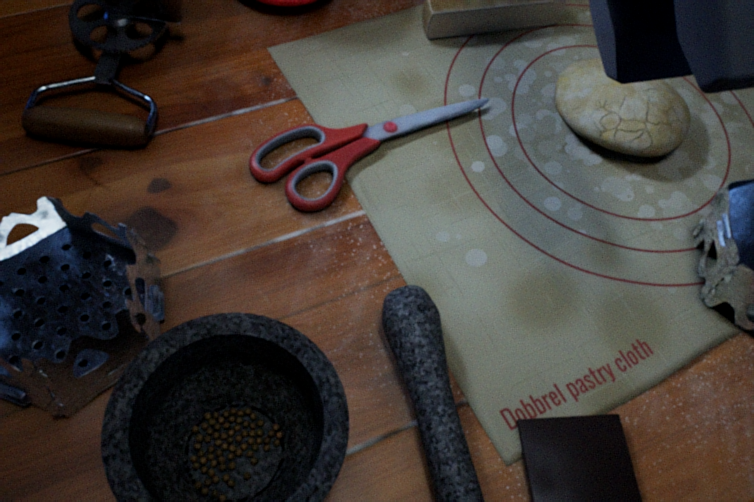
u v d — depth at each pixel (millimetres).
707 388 478
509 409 453
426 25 614
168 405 389
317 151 536
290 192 512
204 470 388
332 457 340
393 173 545
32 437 411
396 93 591
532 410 454
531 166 564
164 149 534
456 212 532
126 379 350
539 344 480
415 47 623
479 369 465
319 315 474
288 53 601
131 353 422
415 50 621
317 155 538
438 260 507
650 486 438
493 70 617
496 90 604
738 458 454
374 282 493
